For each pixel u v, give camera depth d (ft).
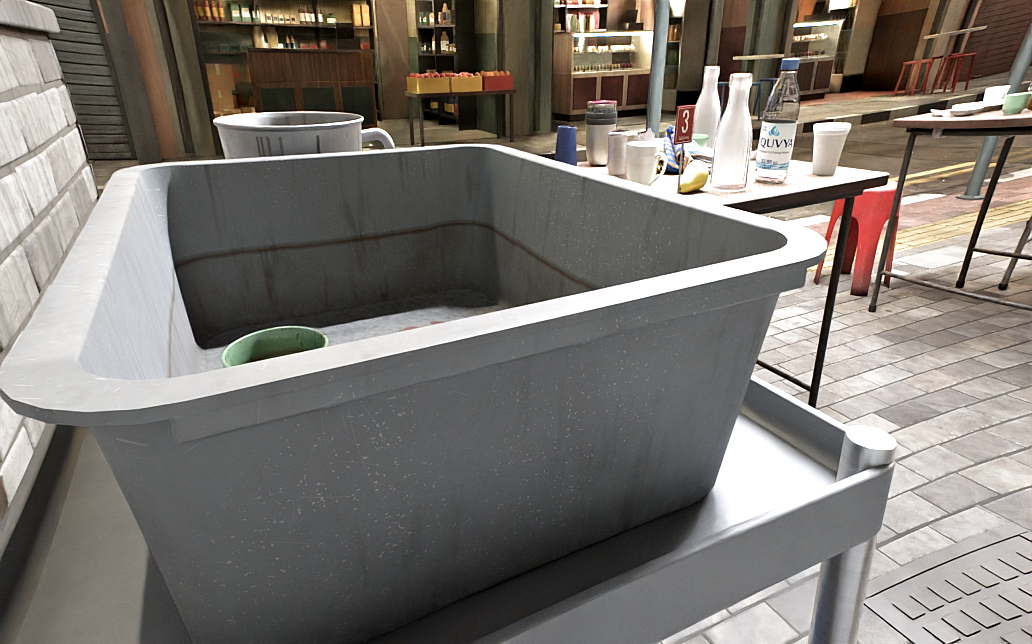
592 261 1.619
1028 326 9.646
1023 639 4.863
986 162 16.391
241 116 2.389
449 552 0.919
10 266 2.974
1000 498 6.220
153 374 1.061
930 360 8.731
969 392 7.962
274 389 0.635
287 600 0.813
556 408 0.902
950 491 6.265
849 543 1.171
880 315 10.153
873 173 5.966
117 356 0.857
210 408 0.613
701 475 1.148
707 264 1.259
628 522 1.102
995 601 5.128
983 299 8.936
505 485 0.918
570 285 1.720
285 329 1.408
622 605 0.925
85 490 1.275
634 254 1.463
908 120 9.219
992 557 5.546
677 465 1.101
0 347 2.691
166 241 1.781
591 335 0.808
